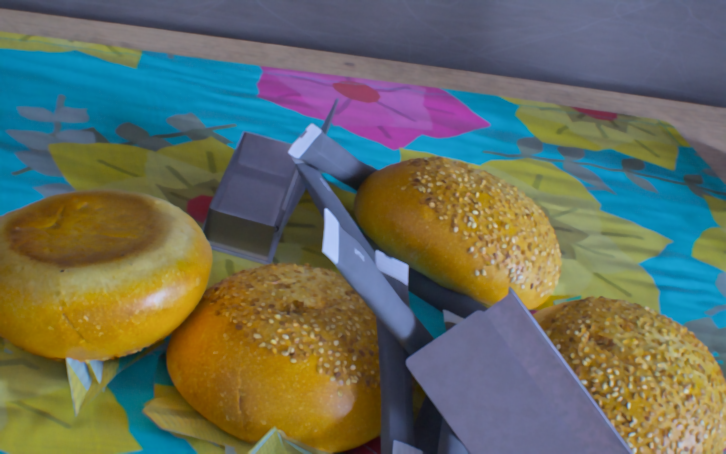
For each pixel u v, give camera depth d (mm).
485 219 586
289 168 661
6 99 664
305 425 490
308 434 492
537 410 487
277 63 767
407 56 827
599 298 550
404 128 735
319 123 718
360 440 502
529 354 493
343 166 592
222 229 597
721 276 685
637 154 776
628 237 695
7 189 600
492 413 485
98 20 778
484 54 837
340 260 450
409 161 612
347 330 505
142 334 493
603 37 848
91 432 487
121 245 504
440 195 589
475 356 490
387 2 810
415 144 723
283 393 490
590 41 848
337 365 496
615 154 770
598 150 769
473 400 486
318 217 642
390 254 598
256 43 781
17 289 485
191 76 728
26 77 686
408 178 598
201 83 724
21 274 488
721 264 695
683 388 520
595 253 674
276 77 750
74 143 645
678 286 667
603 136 785
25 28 732
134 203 529
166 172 643
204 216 620
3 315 488
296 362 492
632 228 704
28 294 484
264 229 595
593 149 768
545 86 826
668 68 867
